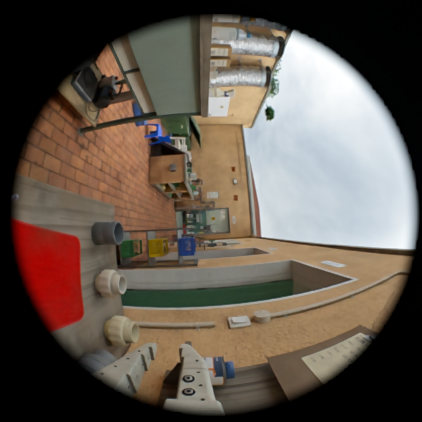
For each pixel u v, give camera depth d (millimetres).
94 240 381
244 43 2772
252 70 3883
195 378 58
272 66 4095
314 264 1482
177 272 1770
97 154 1628
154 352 85
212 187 6982
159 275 1758
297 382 235
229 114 6479
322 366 260
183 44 642
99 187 1701
